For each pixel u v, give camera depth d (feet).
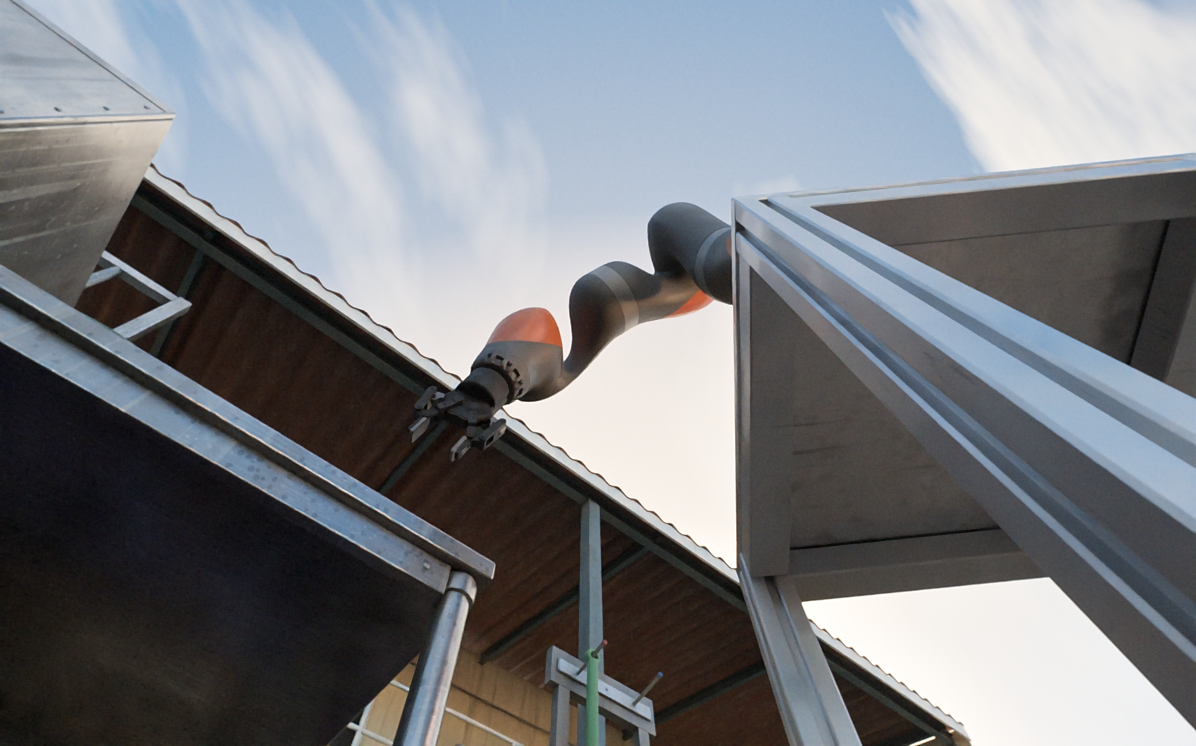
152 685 2.535
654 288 3.826
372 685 2.573
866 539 1.966
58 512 2.168
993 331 0.661
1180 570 0.373
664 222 3.838
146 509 2.174
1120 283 1.634
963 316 0.715
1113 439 0.446
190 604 2.361
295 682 2.552
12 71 2.687
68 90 2.877
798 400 1.750
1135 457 0.424
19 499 2.141
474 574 2.340
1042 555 0.499
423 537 2.273
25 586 2.301
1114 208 1.425
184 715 2.615
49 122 2.640
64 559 2.254
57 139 2.753
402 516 2.277
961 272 1.608
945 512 1.932
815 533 1.949
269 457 2.102
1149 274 1.626
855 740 1.372
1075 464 0.452
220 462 1.953
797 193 1.520
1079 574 0.459
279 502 2.003
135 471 2.108
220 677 2.528
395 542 2.212
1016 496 0.525
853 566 1.869
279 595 2.356
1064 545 0.472
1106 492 0.425
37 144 2.665
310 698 2.594
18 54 2.815
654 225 3.940
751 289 1.481
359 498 2.197
